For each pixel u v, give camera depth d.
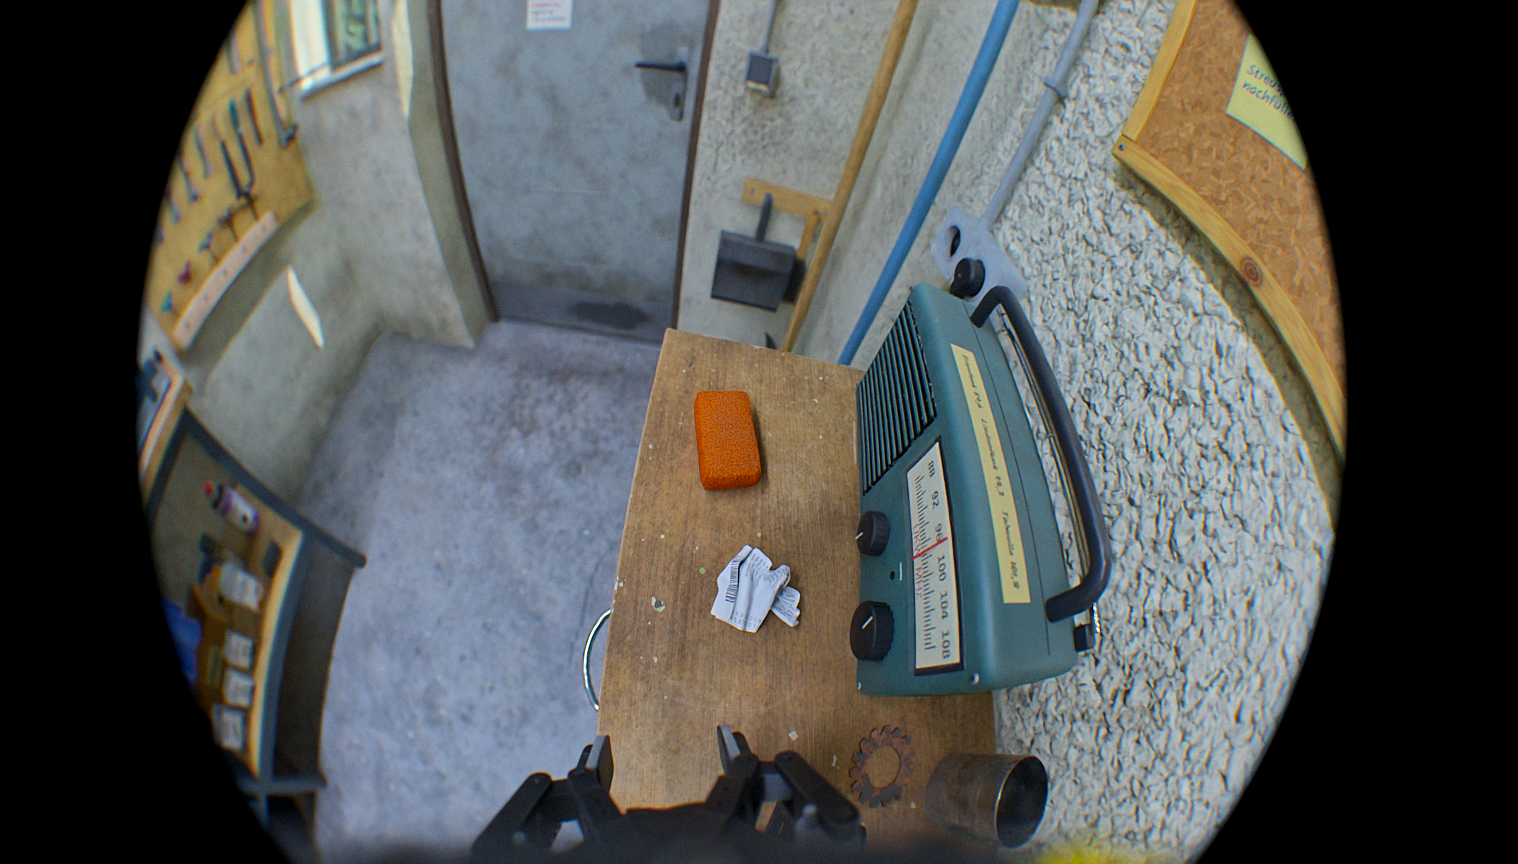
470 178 0.973
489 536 0.984
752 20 0.580
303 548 0.484
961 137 0.343
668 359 0.388
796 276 1.010
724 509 0.309
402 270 1.021
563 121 0.883
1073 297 0.240
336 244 0.839
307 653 0.482
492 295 1.381
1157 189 0.127
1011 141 0.310
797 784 0.101
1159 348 0.149
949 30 0.404
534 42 0.684
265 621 0.304
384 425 1.041
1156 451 0.148
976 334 0.263
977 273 0.318
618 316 1.482
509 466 1.135
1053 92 0.216
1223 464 0.089
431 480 1.009
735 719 0.216
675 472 0.318
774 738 0.212
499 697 0.731
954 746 0.216
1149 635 0.119
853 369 0.444
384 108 0.565
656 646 0.235
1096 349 0.214
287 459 0.686
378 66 0.464
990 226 0.346
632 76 0.804
